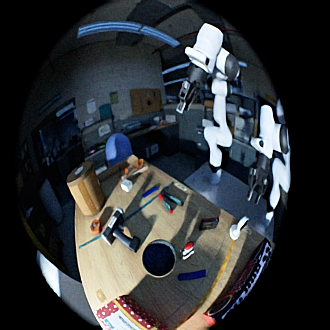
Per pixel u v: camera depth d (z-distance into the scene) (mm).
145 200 566
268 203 188
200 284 170
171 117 2553
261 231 179
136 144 1991
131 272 256
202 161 1864
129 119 2420
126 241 335
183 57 2414
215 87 432
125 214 498
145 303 150
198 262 245
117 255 313
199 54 130
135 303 141
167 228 405
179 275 222
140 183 701
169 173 2294
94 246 333
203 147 1739
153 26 994
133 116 2446
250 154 877
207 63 148
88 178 438
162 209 497
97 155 1623
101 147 1708
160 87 2713
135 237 350
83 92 1396
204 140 1666
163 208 501
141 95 2389
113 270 254
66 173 2773
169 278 226
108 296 151
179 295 161
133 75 2043
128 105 2273
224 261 195
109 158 1328
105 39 1023
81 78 1211
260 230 192
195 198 509
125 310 90
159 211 490
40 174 955
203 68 180
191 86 231
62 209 1430
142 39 1532
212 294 111
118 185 715
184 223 406
